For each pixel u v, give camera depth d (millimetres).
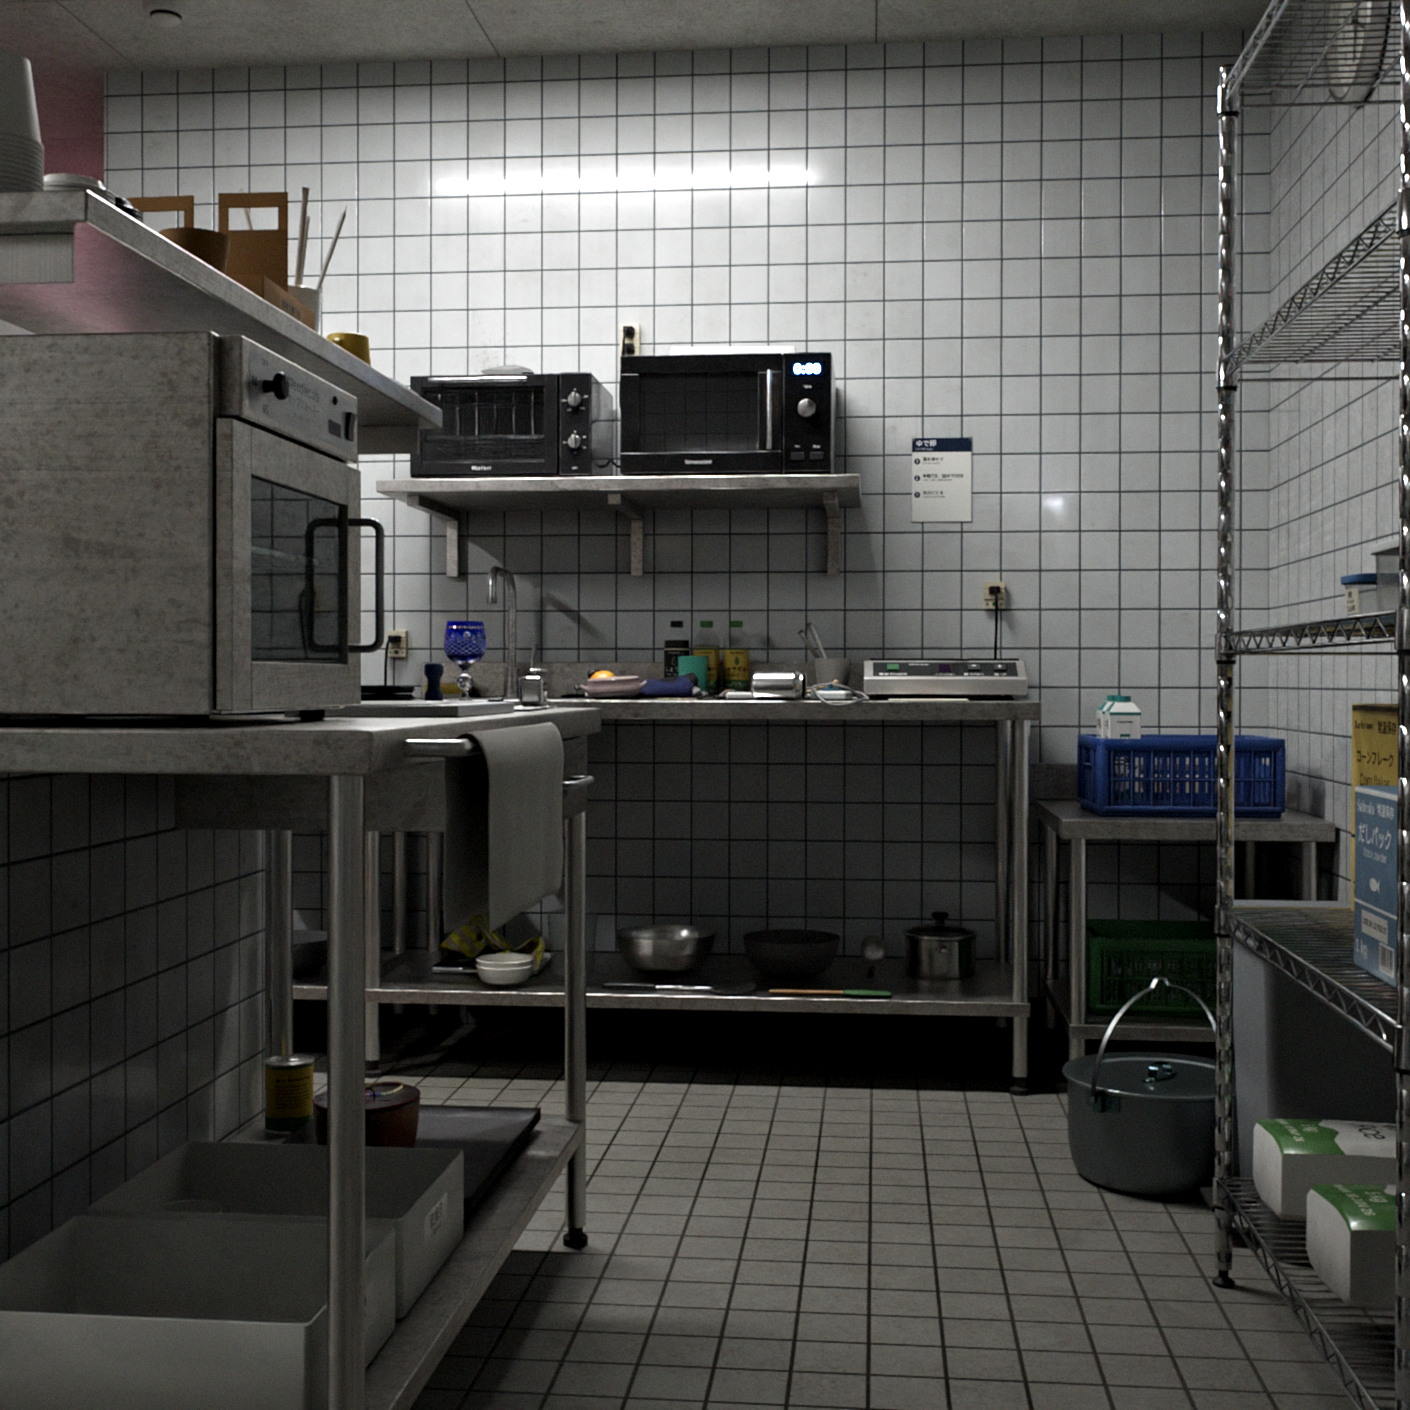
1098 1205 2794
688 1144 3158
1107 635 4084
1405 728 1573
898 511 4134
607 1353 2177
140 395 1488
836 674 4025
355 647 1809
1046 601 4099
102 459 1492
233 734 1445
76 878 2036
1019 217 4098
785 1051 3951
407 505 3864
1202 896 4065
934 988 3698
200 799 2175
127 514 1490
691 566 4188
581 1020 2585
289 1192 2059
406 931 4209
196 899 2396
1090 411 4084
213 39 4111
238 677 1498
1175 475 4064
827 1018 4162
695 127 4179
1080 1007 3499
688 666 3985
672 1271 2479
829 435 3754
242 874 2570
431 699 2547
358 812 1461
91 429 1492
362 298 4271
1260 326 2165
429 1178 2041
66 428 1495
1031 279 4096
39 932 1946
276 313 1914
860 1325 2272
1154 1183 2815
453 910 1593
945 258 4118
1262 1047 2549
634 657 4205
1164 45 4059
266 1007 2667
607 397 4082
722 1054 3918
